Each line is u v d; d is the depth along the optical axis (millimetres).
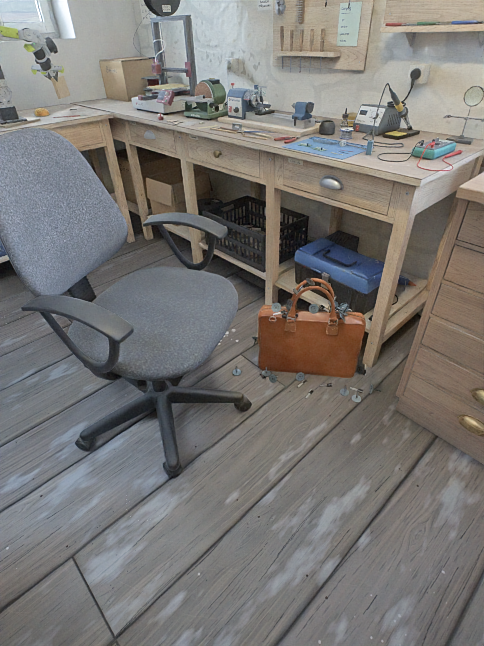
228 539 1071
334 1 1574
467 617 911
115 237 1216
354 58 1617
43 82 2376
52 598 969
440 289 1052
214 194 2784
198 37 2229
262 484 1198
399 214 1197
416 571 993
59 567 1026
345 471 1225
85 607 952
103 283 2198
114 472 1246
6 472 1256
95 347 979
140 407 1338
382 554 1028
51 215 1035
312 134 1553
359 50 1588
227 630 907
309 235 2282
